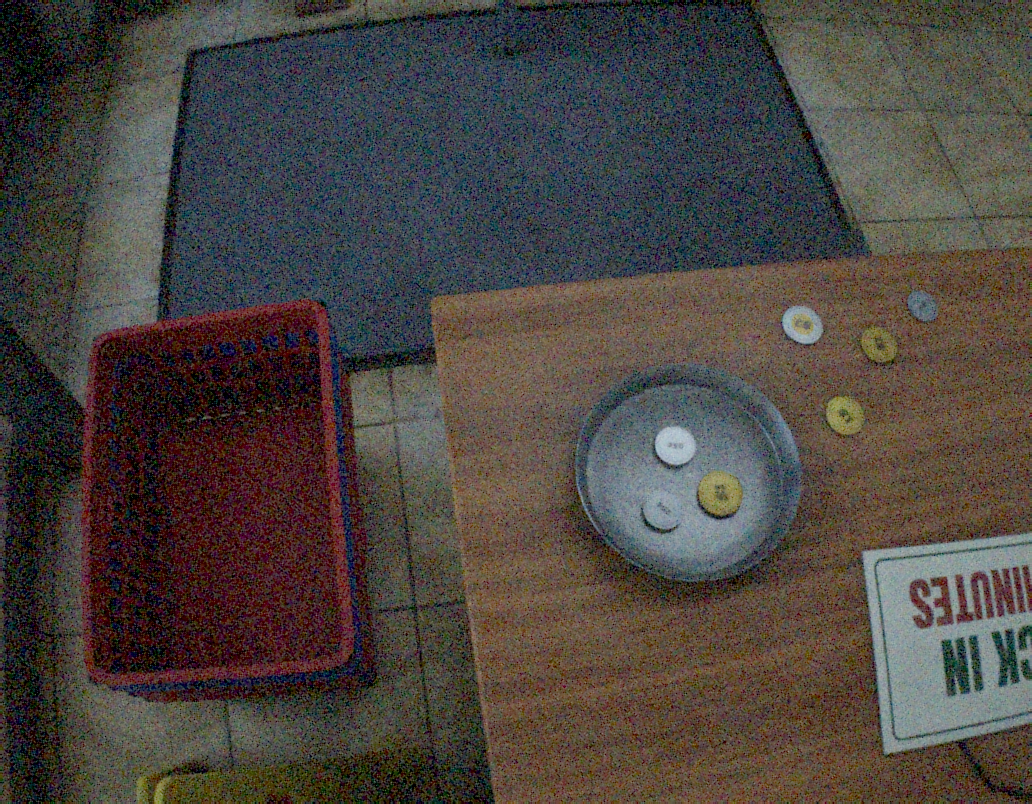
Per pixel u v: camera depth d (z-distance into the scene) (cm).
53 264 156.3
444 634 129.3
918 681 44.6
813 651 45.8
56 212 161.7
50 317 151.2
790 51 183.1
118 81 177.4
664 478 49.8
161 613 109.0
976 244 162.0
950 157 171.8
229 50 179.8
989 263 57.1
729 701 44.7
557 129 169.5
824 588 47.3
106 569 96.2
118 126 171.3
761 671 45.3
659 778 42.9
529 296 54.8
